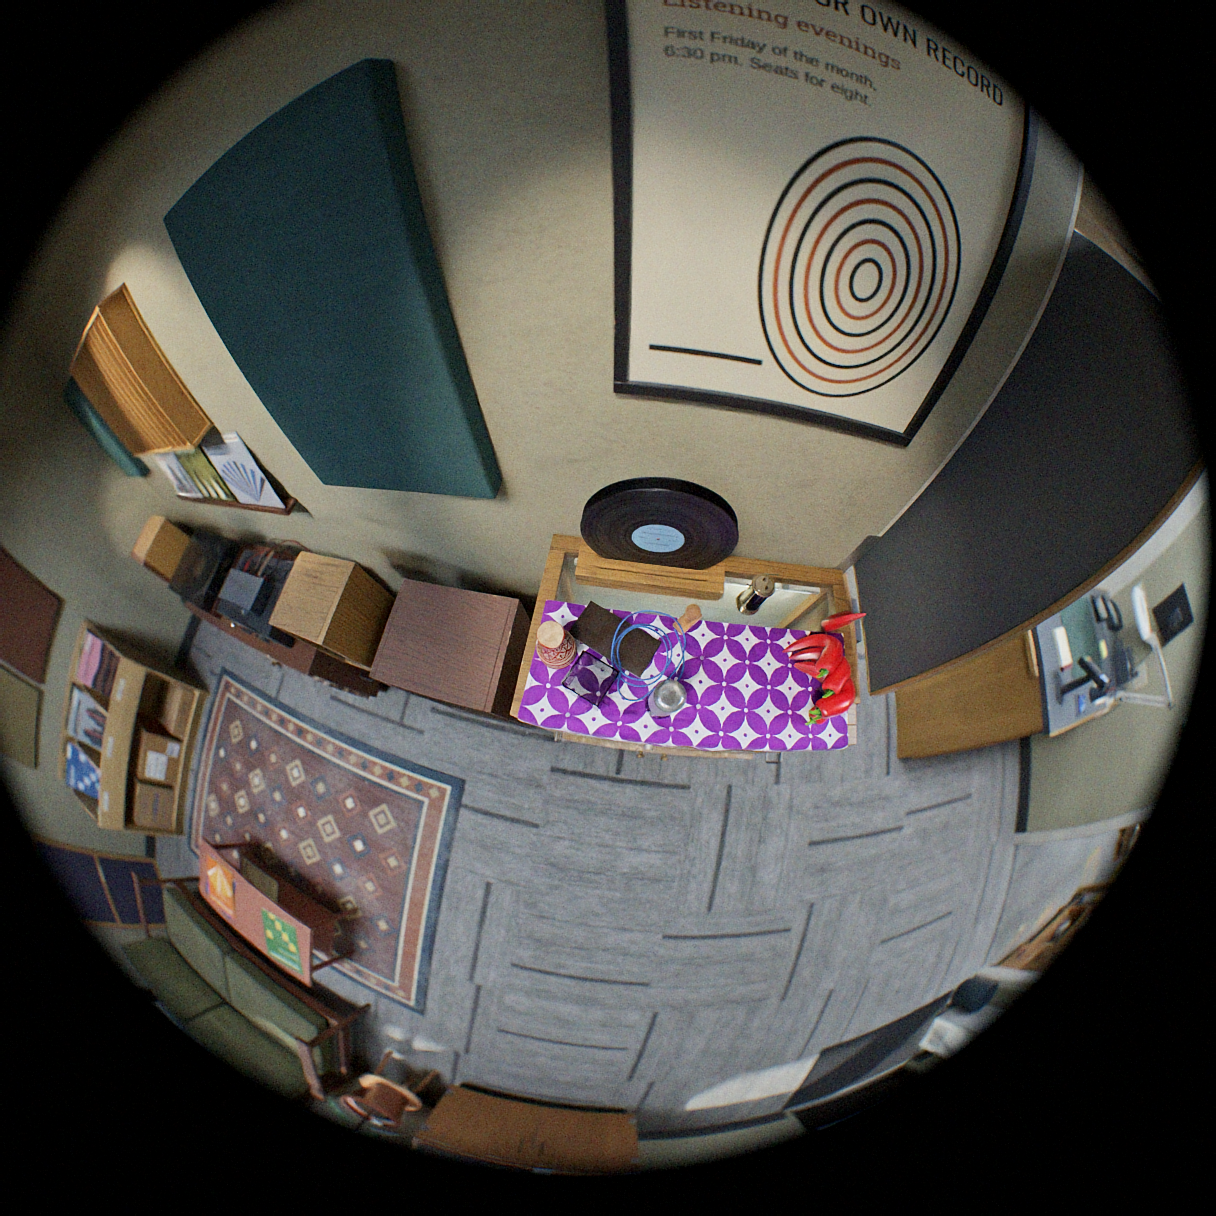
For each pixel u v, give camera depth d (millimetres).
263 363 467
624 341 438
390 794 1333
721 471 632
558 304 422
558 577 834
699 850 1185
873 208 207
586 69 157
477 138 233
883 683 606
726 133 196
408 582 993
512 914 1058
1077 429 165
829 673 581
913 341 318
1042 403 226
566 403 567
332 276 339
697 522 621
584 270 376
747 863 1124
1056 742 721
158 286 299
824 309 336
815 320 353
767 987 724
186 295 347
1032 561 268
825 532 711
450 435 592
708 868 1135
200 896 728
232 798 1194
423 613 942
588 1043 624
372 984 735
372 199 255
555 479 737
